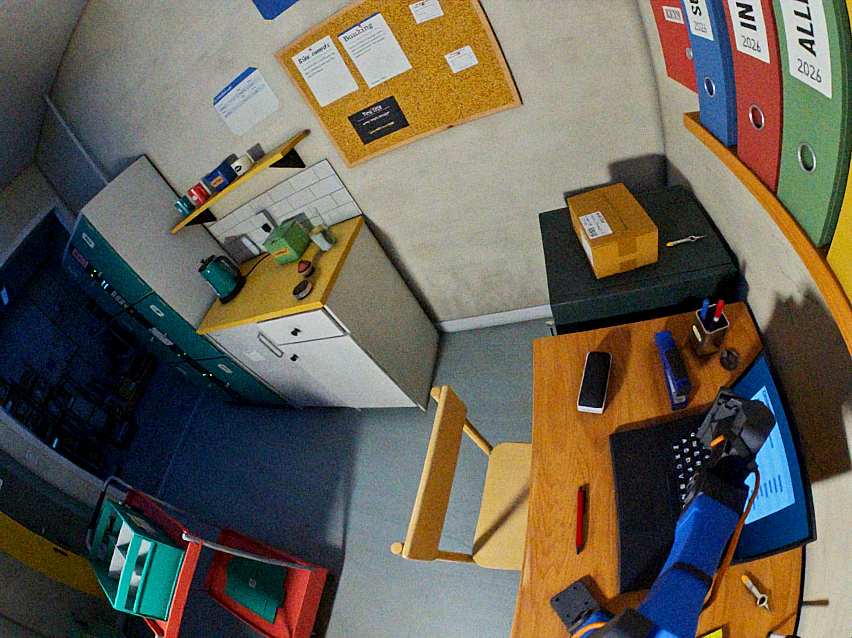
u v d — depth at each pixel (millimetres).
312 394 1907
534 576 485
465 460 1457
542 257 1495
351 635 1030
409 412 1782
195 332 1610
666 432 529
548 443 664
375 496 1519
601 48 785
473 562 810
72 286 4667
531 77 932
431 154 1235
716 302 683
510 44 863
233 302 1567
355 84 1047
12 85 615
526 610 442
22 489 907
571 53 831
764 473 289
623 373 676
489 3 772
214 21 877
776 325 453
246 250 1830
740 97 179
